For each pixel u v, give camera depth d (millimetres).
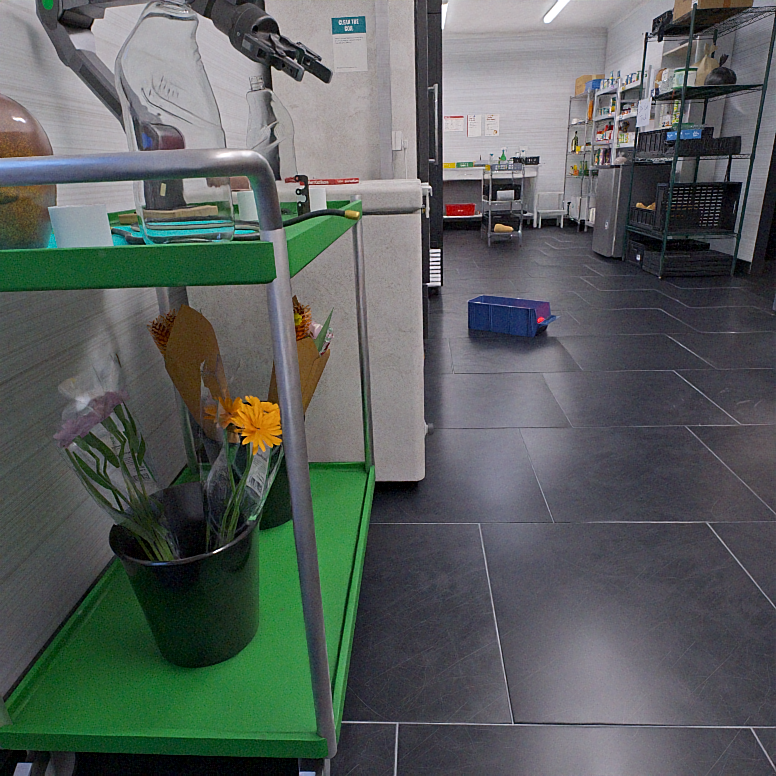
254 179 489
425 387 2498
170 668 899
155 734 770
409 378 1541
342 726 982
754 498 1592
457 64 8261
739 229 4450
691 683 1035
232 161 445
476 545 1442
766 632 1140
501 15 7172
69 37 1015
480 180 8821
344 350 1521
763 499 1585
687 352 2820
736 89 4355
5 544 958
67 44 1022
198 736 765
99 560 1238
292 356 568
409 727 975
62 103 1131
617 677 1054
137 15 1440
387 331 1496
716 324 3278
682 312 3563
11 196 594
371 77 2513
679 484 1676
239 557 853
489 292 4333
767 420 2060
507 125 8521
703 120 4984
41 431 1056
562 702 1010
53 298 1096
